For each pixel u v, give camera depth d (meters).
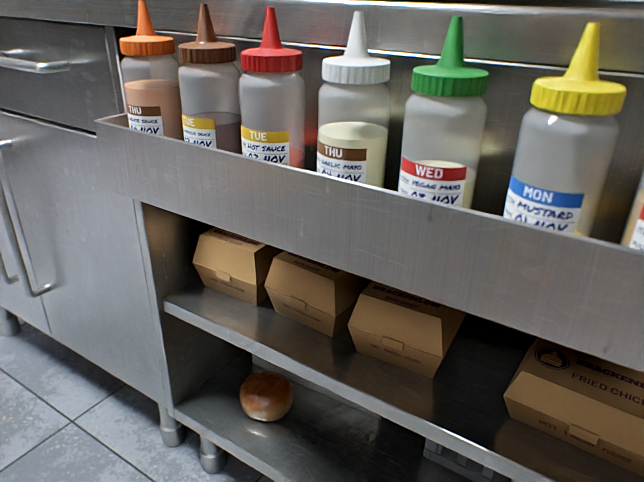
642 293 0.319
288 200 0.455
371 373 0.711
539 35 0.379
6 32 0.820
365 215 0.415
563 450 0.599
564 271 0.341
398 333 0.690
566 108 0.321
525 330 0.373
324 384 0.717
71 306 1.070
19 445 1.107
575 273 0.337
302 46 0.490
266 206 0.473
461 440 0.614
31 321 1.226
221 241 0.841
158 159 0.536
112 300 0.960
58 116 0.827
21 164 0.959
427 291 0.409
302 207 0.449
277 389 0.947
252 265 0.814
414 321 0.676
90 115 0.777
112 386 1.271
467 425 0.630
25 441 1.117
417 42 0.432
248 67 0.448
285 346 0.761
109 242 0.886
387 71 0.409
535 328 0.368
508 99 0.403
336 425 0.940
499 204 0.440
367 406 0.684
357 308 0.714
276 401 0.930
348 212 0.423
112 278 0.928
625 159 0.374
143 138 0.537
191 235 0.892
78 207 0.900
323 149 0.434
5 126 0.938
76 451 1.095
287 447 0.894
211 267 0.860
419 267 0.404
